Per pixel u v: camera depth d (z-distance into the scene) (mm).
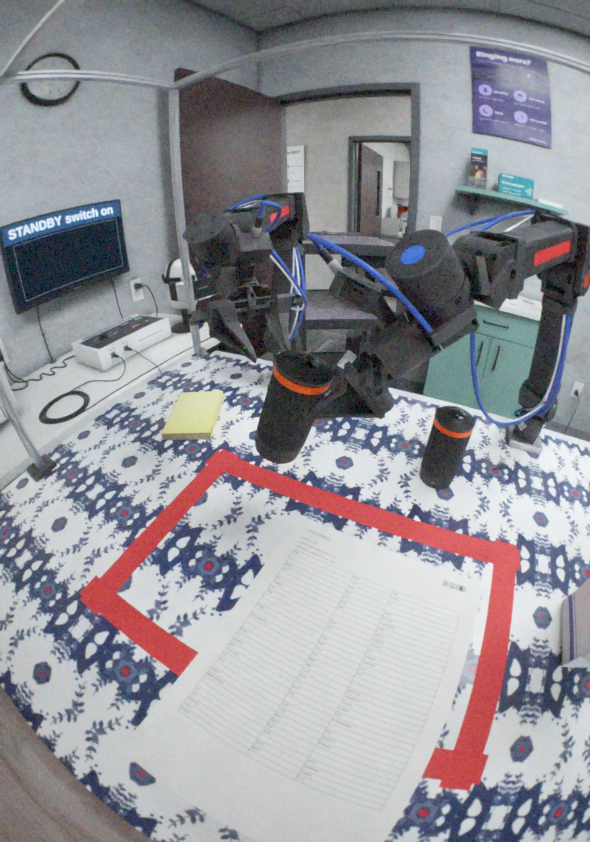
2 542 402
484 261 252
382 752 215
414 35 292
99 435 661
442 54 939
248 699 272
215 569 415
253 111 1373
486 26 667
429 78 1083
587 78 567
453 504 499
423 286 245
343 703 268
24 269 840
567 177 1050
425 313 277
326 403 341
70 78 300
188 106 1030
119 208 1099
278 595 385
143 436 658
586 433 1711
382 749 218
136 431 673
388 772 193
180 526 474
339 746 225
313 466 585
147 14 610
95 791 138
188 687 278
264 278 2063
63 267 985
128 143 1042
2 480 590
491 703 239
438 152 1356
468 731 217
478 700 246
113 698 249
